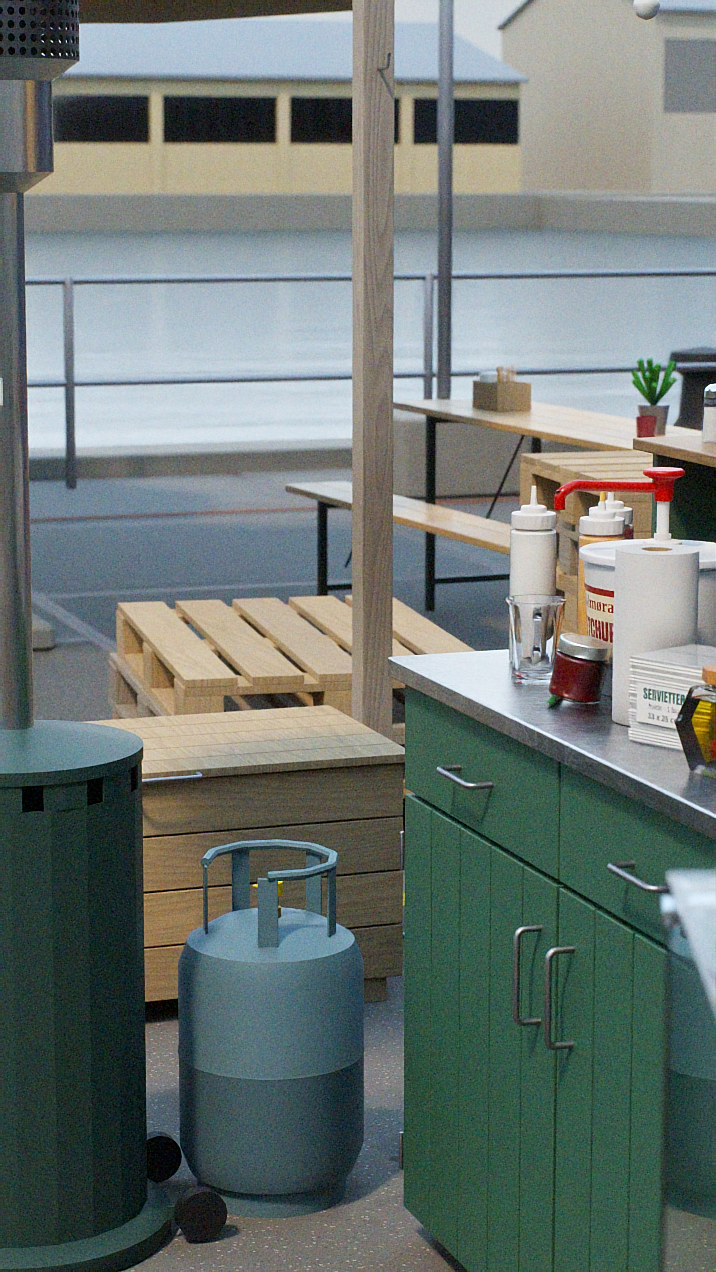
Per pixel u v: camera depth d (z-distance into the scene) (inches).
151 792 204.54
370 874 211.68
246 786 207.03
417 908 160.83
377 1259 163.38
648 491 148.70
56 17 152.54
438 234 546.08
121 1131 162.32
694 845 125.32
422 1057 161.44
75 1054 159.07
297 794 208.54
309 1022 167.11
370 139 220.84
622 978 133.72
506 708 145.52
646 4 173.75
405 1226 168.49
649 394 357.26
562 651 145.96
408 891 162.14
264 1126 167.63
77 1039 158.99
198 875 206.88
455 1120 156.79
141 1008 164.33
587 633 150.70
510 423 373.87
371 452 225.20
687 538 164.37
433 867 157.89
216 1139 168.82
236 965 166.77
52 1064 158.43
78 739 160.74
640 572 139.17
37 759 156.85
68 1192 160.17
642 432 349.41
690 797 124.89
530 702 147.17
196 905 207.21
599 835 135.38
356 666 229.39
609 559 146.59
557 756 137.83
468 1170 155.25
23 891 156.31
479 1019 152.30
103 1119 161.01
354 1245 165.50
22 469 158.89
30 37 154.53
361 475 225.52
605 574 147.31
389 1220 169.45
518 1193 148.29
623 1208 135.14
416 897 160.89
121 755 159.33
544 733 139.34
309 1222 169.11
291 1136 167.93
